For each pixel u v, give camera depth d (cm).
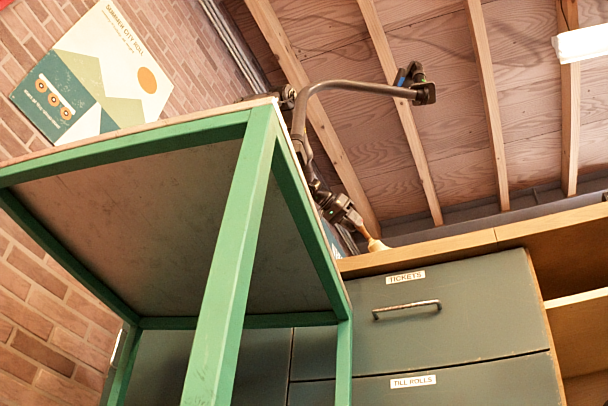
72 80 123.5
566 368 103.4
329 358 88.2
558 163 324.7
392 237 378.2
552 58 254.8
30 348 91.0
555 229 81.6
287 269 74.4
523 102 284.6
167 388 99.6
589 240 83.7
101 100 135.0
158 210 64.4
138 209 64.6
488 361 74.6
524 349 71.9
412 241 380.8
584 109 281.7
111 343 117.0
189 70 194.4
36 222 68.9
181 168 57.0
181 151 54.5
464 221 355.8
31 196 64.3
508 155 323.7
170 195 61.4
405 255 93.8
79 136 122.8
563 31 229.6
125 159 52.7
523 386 67.6
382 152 332.7
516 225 86.3
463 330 79.8
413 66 105.1
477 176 344.2
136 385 104.1
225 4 248.1
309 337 93.7
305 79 278.9
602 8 221.3
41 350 93.9
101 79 136.5
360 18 250.2
